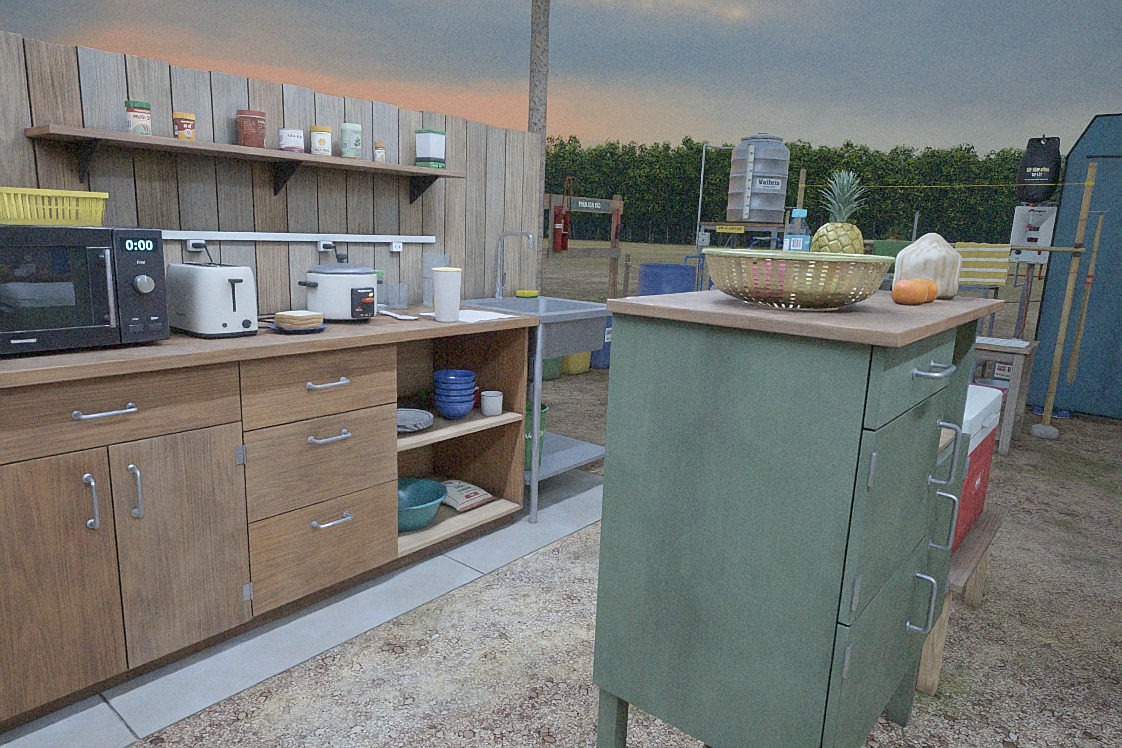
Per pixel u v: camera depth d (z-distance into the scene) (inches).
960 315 50.65
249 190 97.76
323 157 96.38
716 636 49.97
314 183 104.94
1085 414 214.00
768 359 44.84
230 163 95.23
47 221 68.70
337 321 97.01
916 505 53.39
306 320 85.42
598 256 266.59
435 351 126.51
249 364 77.24
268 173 99.41
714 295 57.80
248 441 78.56
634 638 54.70
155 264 72.39
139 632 72.76
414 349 123.69
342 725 70.09
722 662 49.93
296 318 84.59
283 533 83.74
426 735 69.17
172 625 75.28
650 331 50.14
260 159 95.83
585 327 124.89
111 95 83.49
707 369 47.67
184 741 67.15
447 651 82.91
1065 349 215.49
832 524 43.60
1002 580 105.89
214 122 92.83
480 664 80.70
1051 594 102.20
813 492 44.10
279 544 83.57
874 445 41.56
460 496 115.82
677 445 49.95
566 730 70.62
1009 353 166.12
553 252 245.17
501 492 120.41
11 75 76.17
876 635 49.95
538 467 117.85
